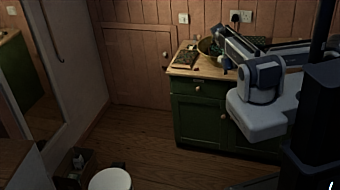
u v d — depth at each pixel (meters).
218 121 2.373
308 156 1.269
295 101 1.347
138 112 3.126
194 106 2.362
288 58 1.473
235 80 2.093
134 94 3.105
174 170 2.519
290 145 1.362
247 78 1.287
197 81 2.211
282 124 1.274
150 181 2.459
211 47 2.296
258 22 2.308
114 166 2.063
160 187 2.406
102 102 3.141
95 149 2.789
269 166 2.457
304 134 1.241
